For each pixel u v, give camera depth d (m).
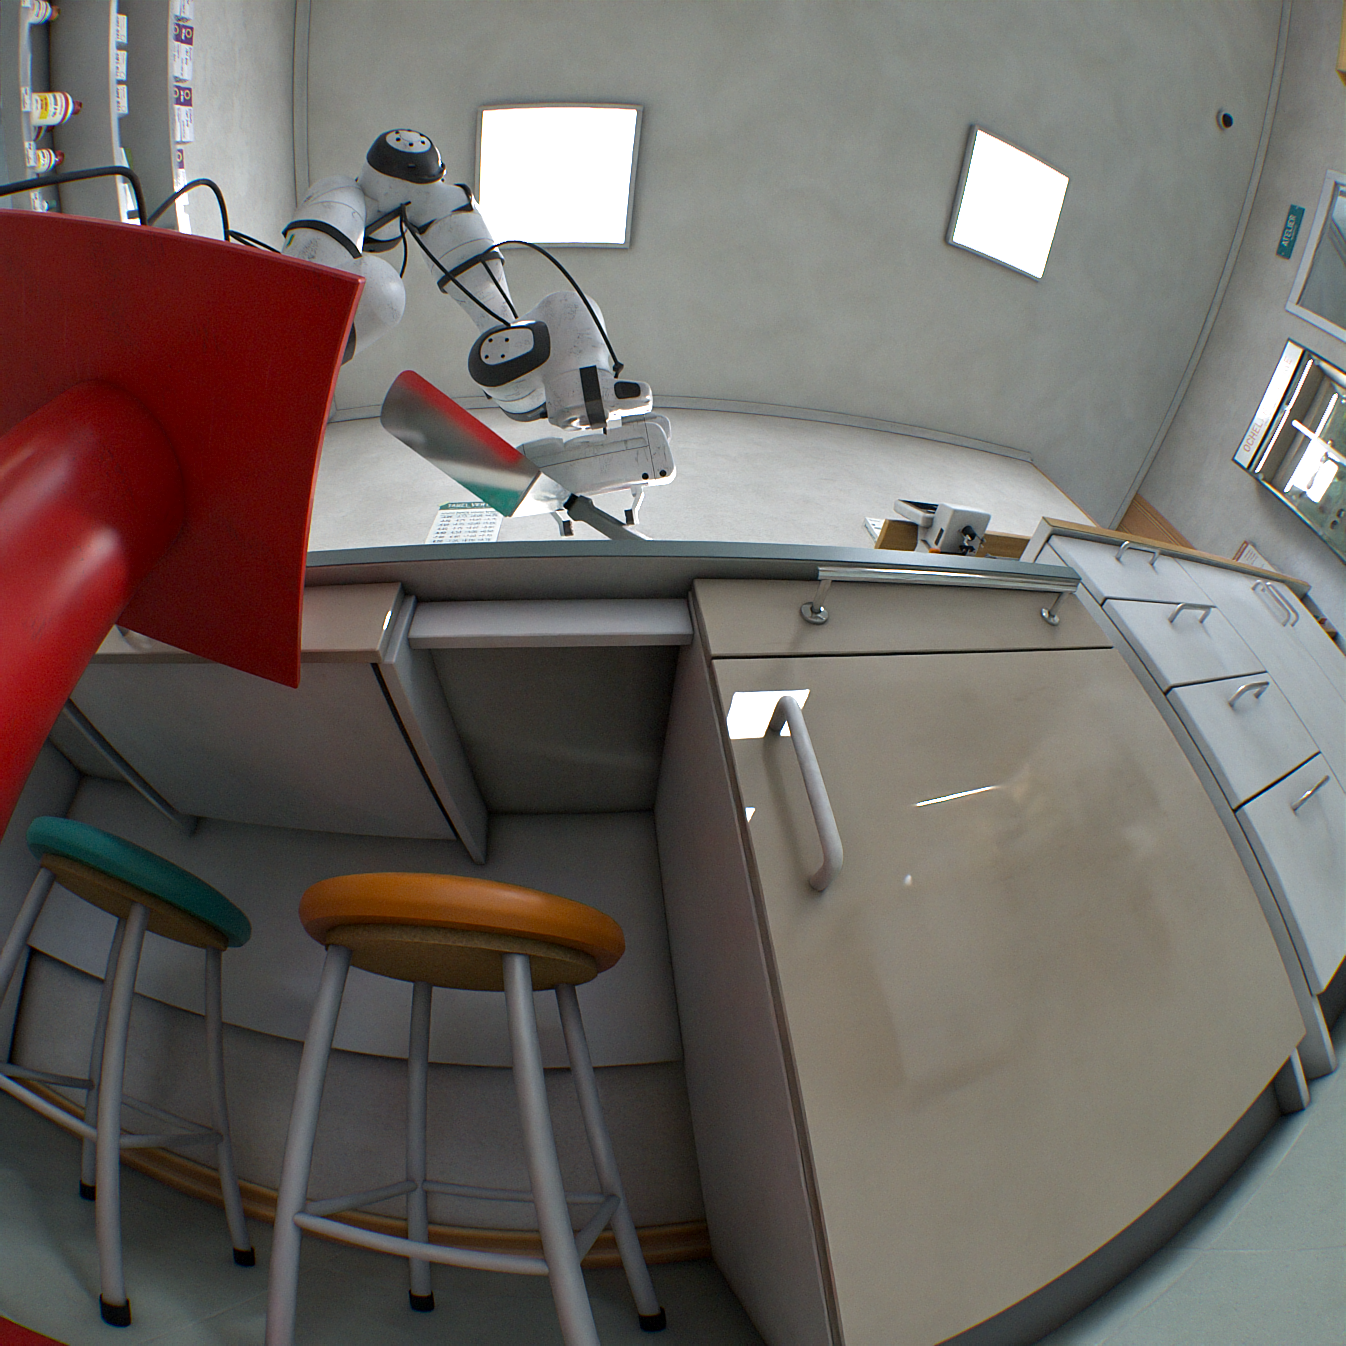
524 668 0.593
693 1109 0.528
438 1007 0.597
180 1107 0.371
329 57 0.846
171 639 0.322
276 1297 0.101
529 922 0.346
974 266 1.775
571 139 1.322
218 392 0.206
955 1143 0.193
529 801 0.813
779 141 1.403
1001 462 2.411
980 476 2.194
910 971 0.278
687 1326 0.224
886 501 1.827
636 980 0.672
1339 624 1.282
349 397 1.937
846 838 0.346
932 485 2.006
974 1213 0.157
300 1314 0.135
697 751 0.504
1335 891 0.263
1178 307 1.762
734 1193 0.321
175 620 0.310
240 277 0.167
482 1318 0.217
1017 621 0.544
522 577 0.502
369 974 0.607
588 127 1.295
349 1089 0.500
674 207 1.596
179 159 0.509
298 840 0.728
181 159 0.515
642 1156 0.509
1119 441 2.472
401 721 0.526
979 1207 0.159
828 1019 0.257
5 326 0.109
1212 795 0.409
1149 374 2.112
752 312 1.952
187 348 0.182
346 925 0.332
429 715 0.539
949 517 1.089
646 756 0.750
